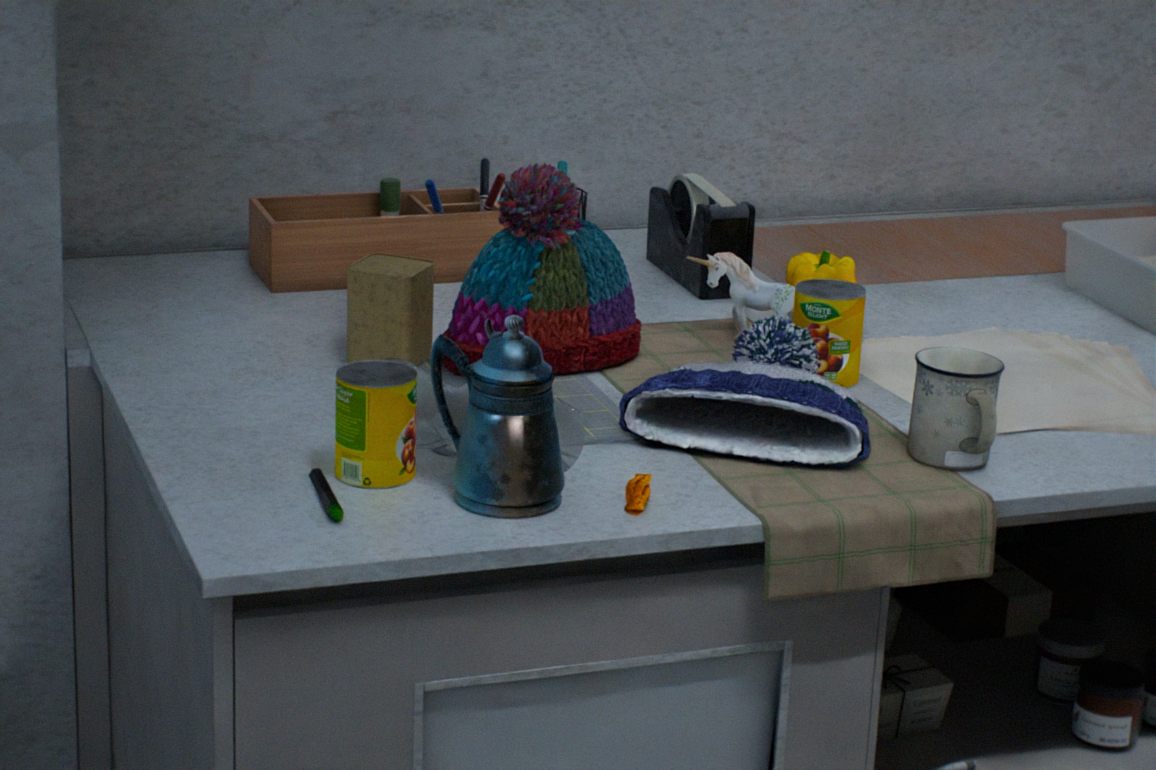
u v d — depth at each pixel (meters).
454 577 2.126
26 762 2.659
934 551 2.201
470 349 2.466
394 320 2.472
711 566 2.168
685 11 3.026
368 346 2.492
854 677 2.253
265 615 2.026
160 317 2.647
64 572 2.602
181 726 2.206
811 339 2.434
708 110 3.081
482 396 2.112
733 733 2.248
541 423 2.117
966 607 2.723
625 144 3.057
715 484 2.227
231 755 2.055
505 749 2.166
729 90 3.082
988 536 2.218
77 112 2.806
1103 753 2.490
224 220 2.909
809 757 2.265
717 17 3.043
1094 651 2.577
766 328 2.424
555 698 2.157
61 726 2.659
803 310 2.484
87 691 2.662
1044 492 2.243
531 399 2.107
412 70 2.929
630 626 2.150
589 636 2.139
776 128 3.123
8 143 2.430
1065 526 2.970
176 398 2.394
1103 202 3.324
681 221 2.889
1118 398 2.504
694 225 2.788
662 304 2.775
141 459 2.245
